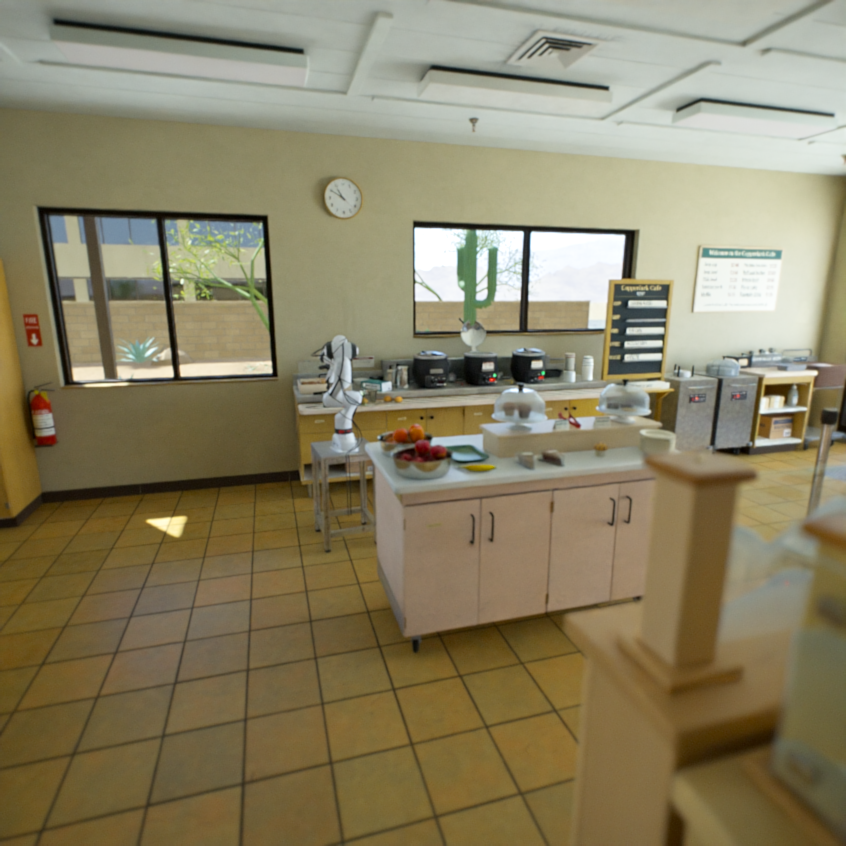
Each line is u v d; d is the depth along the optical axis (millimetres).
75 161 4045
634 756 963
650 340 5307
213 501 4534
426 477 2351
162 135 4162
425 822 1767
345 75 3294
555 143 4761
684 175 5486
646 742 928
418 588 2452
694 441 5537
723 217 5723
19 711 2242
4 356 3979
